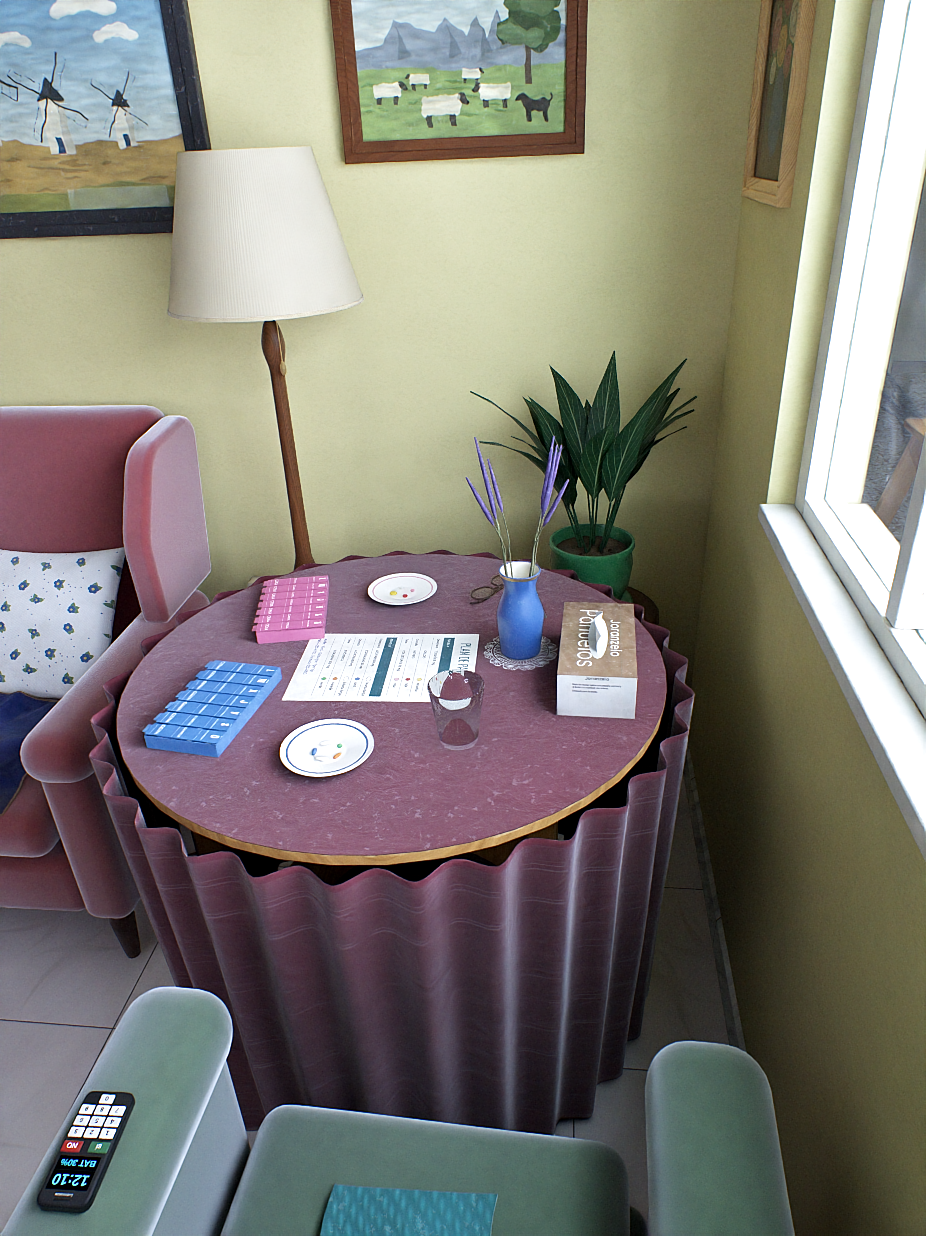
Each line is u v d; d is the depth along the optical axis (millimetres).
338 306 1605
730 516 1759
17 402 2078
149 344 1973
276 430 2040
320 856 1051
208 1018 1019
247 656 1469
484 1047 1227
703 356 1851
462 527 2108
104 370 2015
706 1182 826
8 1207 1407
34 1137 1507
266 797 1144
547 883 1103
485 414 1965
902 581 979
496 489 1361
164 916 1292
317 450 2053
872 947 912
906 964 822
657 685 1340
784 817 1284
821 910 1093
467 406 1961
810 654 1164
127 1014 1025
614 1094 1533
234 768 1201
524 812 1098
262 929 1089
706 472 1974
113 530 2013
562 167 1707
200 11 1647
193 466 1982
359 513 2121
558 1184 1011
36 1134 1512
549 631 1503
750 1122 877
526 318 1854
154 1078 944
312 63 1668
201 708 1292
